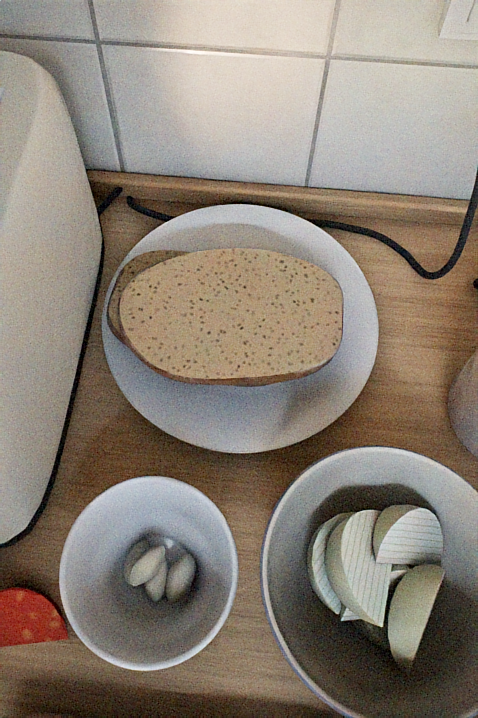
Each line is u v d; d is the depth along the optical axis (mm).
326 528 396
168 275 471
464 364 489
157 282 467
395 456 394
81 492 447
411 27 408
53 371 413
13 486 372
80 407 476
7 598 404
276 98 469
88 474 452
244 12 412
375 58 431
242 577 419
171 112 493
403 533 385
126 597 409
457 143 487
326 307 467
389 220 553
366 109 469
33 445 389
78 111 503
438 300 515
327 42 424
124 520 417
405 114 469
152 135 516
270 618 348
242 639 402
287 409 461
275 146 511
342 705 330
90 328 498
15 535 412
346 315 496
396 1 394
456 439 461
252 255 484
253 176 545
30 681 393
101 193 565
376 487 416
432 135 483
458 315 509
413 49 421
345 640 393
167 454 459
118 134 520
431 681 366
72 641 403
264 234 533
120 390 482
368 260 534
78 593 382
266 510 439
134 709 385
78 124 515
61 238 406
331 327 459
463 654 370
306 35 421
